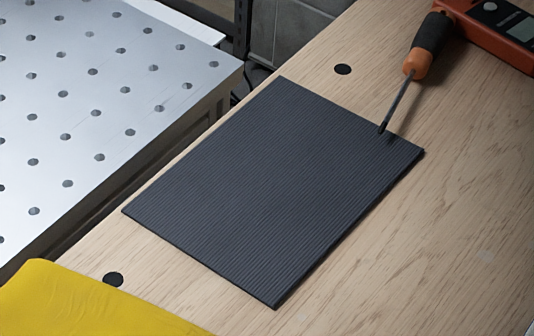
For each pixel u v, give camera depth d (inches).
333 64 39.47
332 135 36.51
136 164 41.07
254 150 36.02
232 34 92.33
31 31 45.95
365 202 34.26
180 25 46.36
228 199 34.40
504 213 34.08
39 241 37.87
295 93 38.09
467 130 36.86
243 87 91.16
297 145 36.17
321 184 34.85
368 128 36.75
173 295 31.82
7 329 30.93
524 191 34.76
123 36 45.65
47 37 45.64
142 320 31.11
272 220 33.74
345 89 38.46
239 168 35.41
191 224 33.64
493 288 31.92
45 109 42.34
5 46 45.23
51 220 38.09
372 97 38.13
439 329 30.86
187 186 34.84
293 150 36.00
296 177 35.09
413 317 31.17
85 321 31.12
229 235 33.30
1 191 39.76
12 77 43.77
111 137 41.16
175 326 30.94
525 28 39.17
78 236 40.94
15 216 38.25
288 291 31.73
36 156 40.44
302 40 85.50
